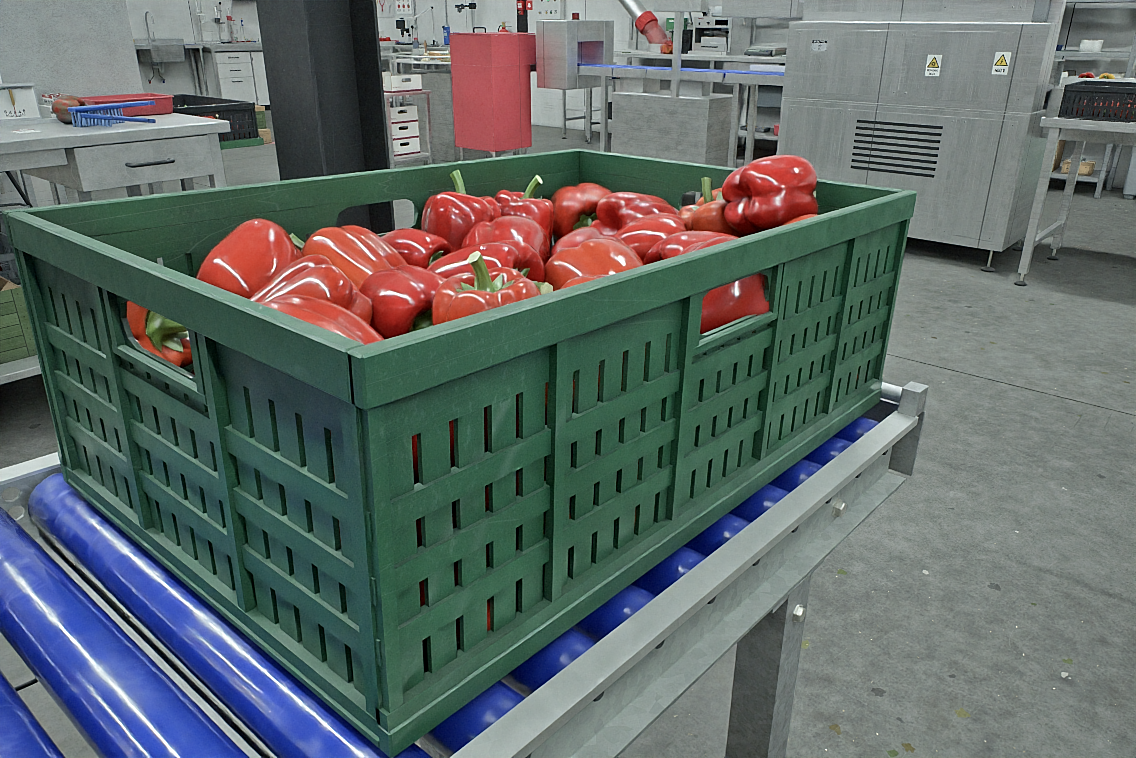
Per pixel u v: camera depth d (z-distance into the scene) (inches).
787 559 26.97
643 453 20.14
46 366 23.31
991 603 74.41
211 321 15.66
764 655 27.16
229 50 437.57
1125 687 65.09
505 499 16.70
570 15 372.85
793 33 182.62
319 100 113.01
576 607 19.33
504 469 16.27
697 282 19.60
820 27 178.43
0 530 23.21
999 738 60.44
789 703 28.76
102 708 17.47
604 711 20.08
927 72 167.28
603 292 16.89
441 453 14.94
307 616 17.08
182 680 20.87
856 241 26.49
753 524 24.12
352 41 114.43
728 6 196.67
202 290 15.67
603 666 18.44
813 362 27.03
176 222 25.21
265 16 108.17
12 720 16.97
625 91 230.69
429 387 13.91
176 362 22.38
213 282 23.86
